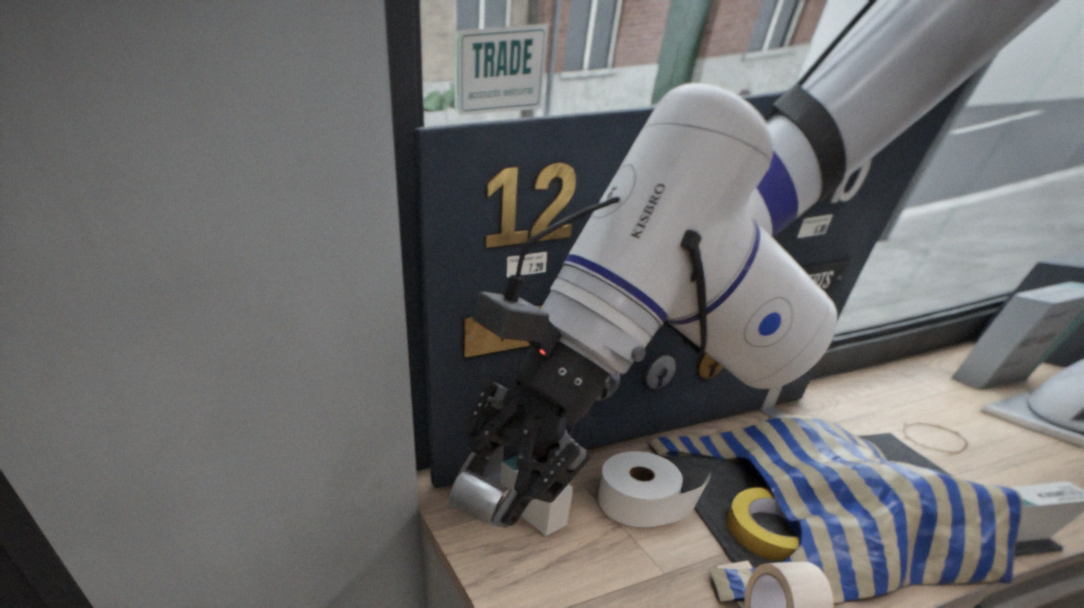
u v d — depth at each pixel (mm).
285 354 556
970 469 772
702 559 671
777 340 451
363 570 806
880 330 974
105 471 570
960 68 446
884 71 444
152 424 555
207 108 398
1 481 534
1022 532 644
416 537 798
